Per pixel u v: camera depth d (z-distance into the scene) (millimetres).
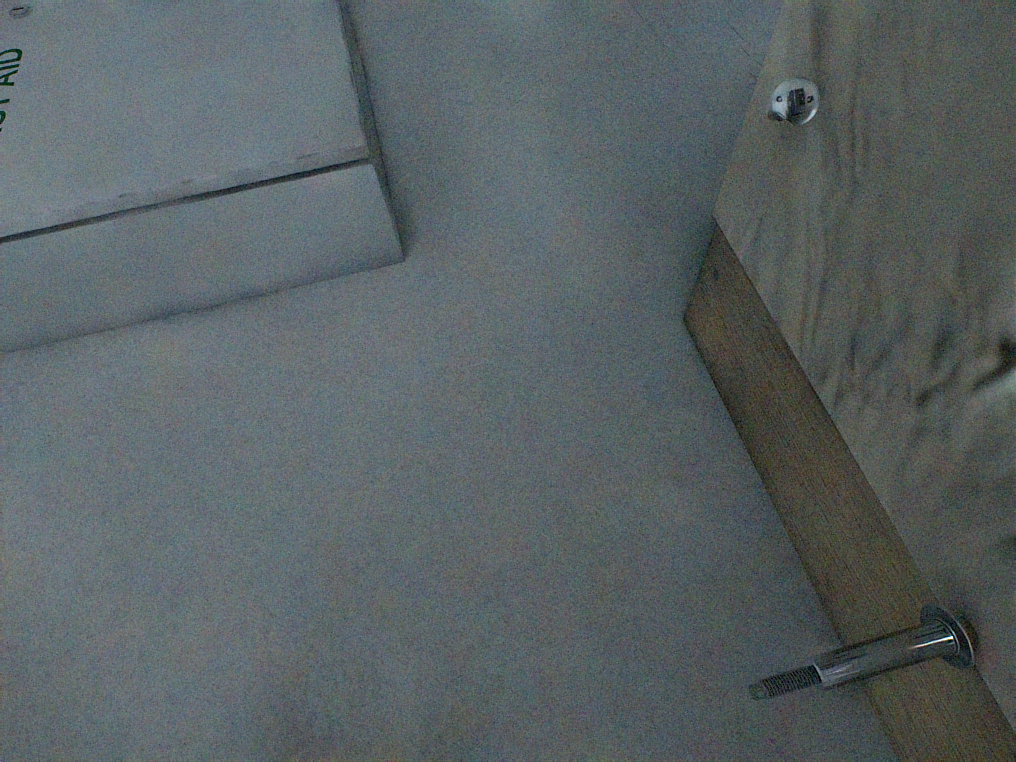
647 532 471
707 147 682
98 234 499
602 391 535
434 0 863
